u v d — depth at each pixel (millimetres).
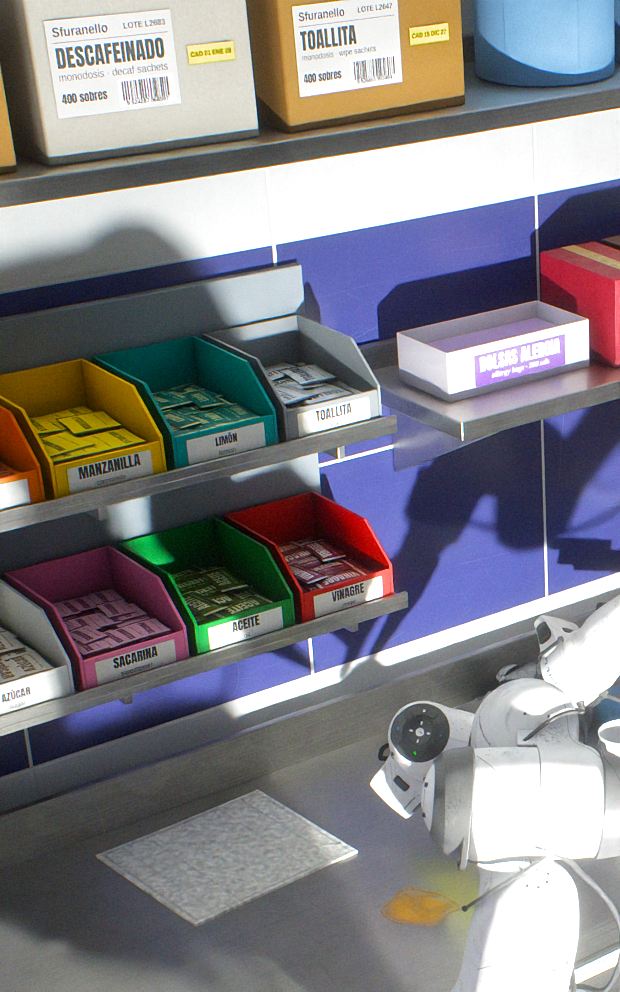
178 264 2727
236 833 2877
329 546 2907
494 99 2659
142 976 2577
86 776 2915
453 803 1947
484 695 3254
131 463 2531
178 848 2843
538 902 1944
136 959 2611
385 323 2967
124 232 2664
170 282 2729
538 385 2894
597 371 2948
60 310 2626
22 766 2844
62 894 2750
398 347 2890
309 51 2455
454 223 2983
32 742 2840
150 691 2932
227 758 2980
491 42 2731
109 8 2290
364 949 2624
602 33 2739
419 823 2905
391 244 2927
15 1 2244
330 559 2872
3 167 2270
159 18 2328
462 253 3011
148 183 2354
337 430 2694
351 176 2848
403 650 3202
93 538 2767
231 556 2857
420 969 2583
